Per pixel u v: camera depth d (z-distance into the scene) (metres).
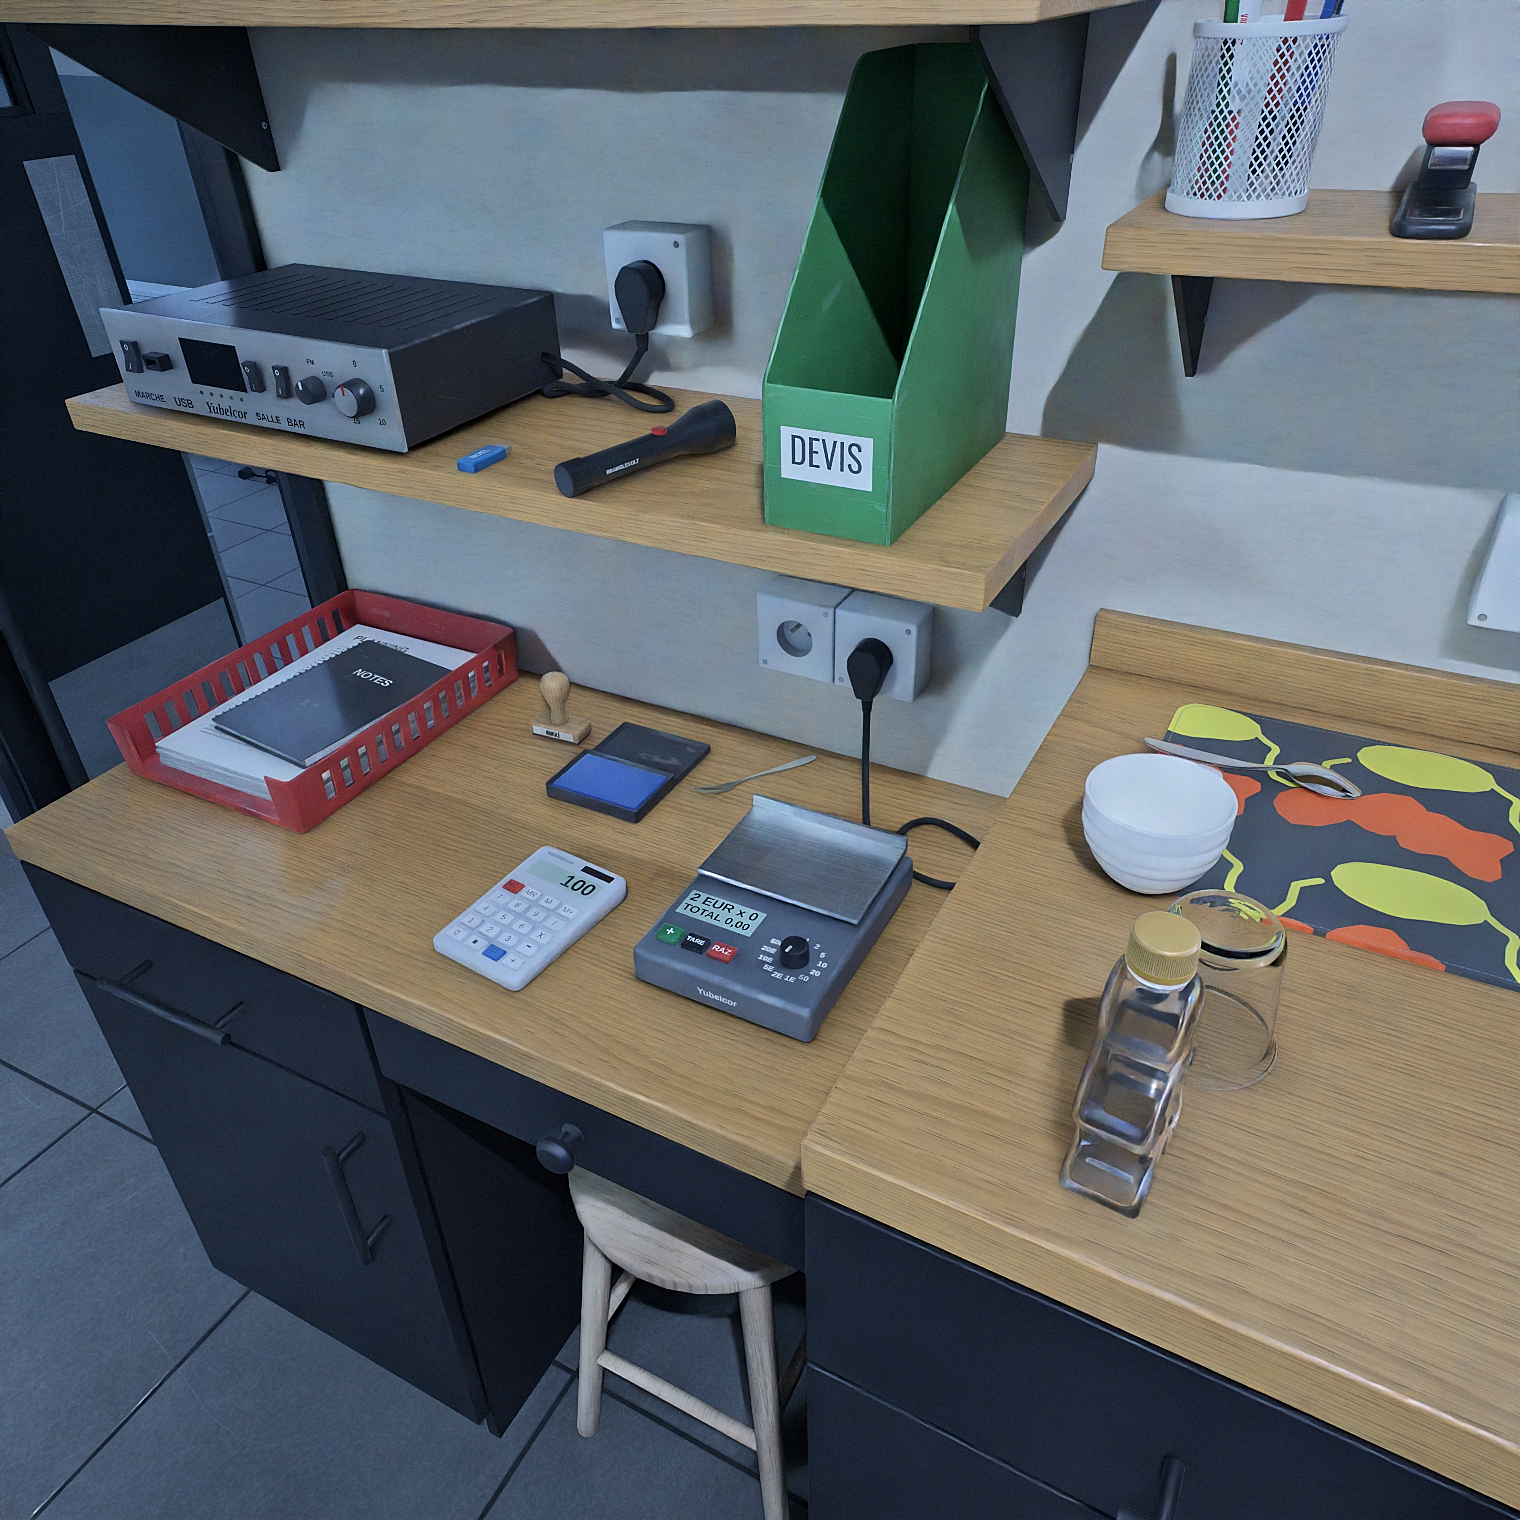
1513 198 0.731
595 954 0.990
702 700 1.292
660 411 1.037
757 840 1.028
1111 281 0.880
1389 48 0.740
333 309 1.020
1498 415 0.809
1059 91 0.787
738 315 1.037
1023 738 1.118
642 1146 0.900
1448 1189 0.589
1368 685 0.924
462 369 0.983
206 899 1.066
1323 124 0.774
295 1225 1.340
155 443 1.083
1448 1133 0.616
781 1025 0.894
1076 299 0.897
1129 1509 0.584
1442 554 0.868
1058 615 1.036
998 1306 0.611
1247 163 0.698
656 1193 0.925
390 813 1.167
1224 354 0.868
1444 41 0.727
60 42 0.994
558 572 1.298
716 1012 0.931
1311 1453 0.552
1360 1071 0.651
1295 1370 0.529
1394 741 0.917
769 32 0.907
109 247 2.060
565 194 1.059
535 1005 0.943
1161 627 0.980
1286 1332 0.531
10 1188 1.753
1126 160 0.836
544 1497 1.376
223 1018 1.088
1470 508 0.844
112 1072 1.930
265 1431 1.450
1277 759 0.894
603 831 1.132
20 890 2.325
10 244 1.922
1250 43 0.701
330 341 0.926
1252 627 0.960
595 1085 0.884
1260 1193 0.589
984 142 0.760
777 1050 0.897
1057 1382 0.620
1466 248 0.640
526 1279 1.388
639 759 1.229
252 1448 1.434
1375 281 0.666
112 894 1.120
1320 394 0.852
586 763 1.206
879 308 0.904
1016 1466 0.681
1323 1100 0.635
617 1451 1.414
